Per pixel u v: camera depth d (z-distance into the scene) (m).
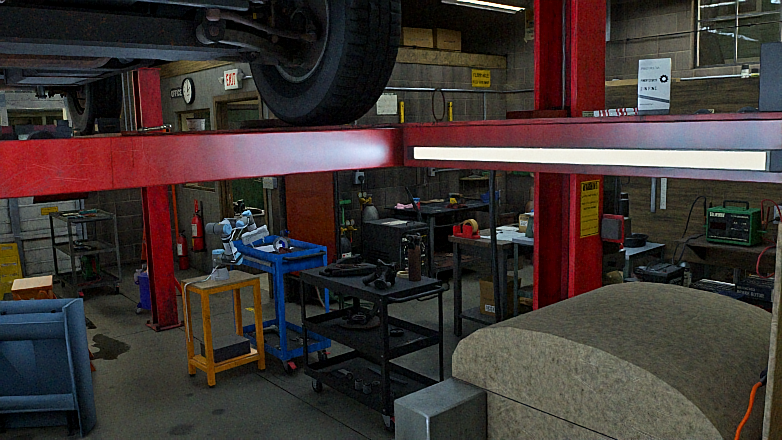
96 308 6.374
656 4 6.693
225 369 4.369
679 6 6.506
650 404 1.292
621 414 1.347
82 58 2.295
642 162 1.140
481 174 8.232
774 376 1.104
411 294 3.596
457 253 5.147
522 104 8.220
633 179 4.474
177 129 8.150
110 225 8.371
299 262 4.520
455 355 1.725
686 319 1.574
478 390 1.649
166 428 3.724
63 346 3.715
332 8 1.998
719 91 3.946
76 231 8.031
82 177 1.159
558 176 2.381
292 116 2.262
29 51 1.727
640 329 1.494
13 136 3.099
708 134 1.067
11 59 2.153
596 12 2.149
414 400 1.599
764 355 1.461
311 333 4.910
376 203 7.115
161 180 1.259
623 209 2.368
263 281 7.377
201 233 7.730
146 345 5.218
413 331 3.999
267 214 6.470
